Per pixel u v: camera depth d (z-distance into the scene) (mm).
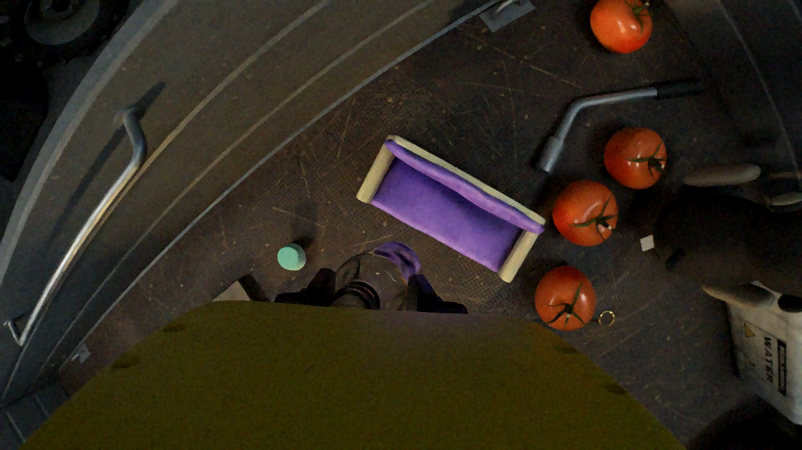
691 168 407
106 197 218
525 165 444
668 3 372
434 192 413
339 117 469
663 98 390
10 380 424
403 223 475
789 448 292
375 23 327
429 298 132
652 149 347
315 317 78
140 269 532
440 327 77
